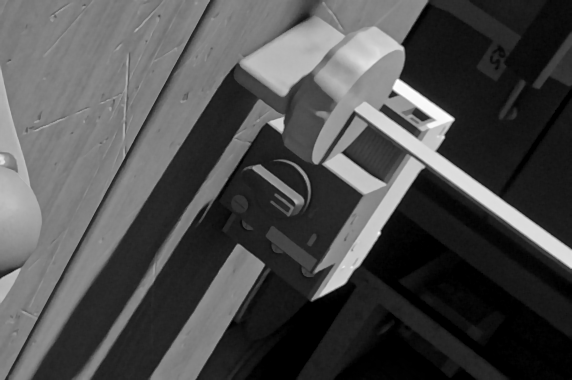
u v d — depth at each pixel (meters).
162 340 0.704
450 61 2.386
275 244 0.633
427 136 0.631
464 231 2.414
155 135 0.548
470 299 3.026
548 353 3.082
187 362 0.758
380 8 0.649
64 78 0.466
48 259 0.544
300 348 3.144
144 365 0.707
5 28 0.421
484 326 2.962
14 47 0.431
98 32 0.464
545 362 3.090
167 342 0.712
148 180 0.570
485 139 2.379
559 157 2.327
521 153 2.355
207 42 0.532
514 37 1.883
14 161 0.190
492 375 2.689
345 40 0.552
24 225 0.186
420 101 0.646
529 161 2.351
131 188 0.562
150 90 0.520
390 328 3.011
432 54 2.398
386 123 0.561
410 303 2.743
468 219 2.431
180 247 0.644
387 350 3.032
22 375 0.595
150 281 0.641
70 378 0.640
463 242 2.418
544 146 2.336
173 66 0.524
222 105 0.580
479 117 2.378
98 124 0.505
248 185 0.624
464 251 2.419
